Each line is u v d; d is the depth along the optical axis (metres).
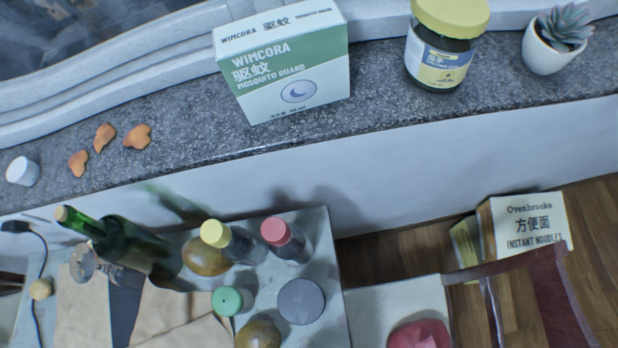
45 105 0.448
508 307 1.112
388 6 0.397
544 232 0.873
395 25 0.408
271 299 0.546
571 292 0.363
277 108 0.386
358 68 0.418
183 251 0.514
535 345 1.035
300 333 0.520
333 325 0.519
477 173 0.747
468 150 0.591
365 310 0.791
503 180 0.864
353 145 0.498
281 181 0.591
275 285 0.554
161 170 0.405
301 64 0.324
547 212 0.893
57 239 0.732
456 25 0.270
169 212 0.655
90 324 0.551
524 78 0.386
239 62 0.297
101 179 0.413
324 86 0.369
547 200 0.906
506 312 1.106
